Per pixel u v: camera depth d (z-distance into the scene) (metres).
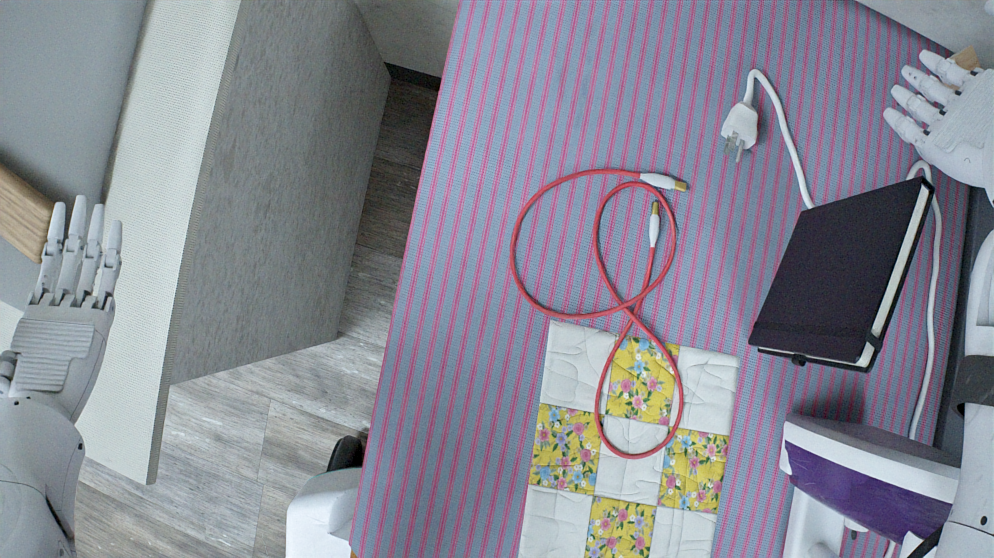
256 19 0.727
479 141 0.608
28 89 0.590
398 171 1.504
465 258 0.605
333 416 1.487
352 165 1.328
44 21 0.592
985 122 0.362
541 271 0.604
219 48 0.607
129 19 0.591
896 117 0.481
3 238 0.585
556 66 0.610
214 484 1.483
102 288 0.468
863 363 0.402
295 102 0.922
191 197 0.604
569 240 0.605
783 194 0.606
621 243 0.605
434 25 1.115
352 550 0.609
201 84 0.605
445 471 0.599
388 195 1.503
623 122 0.608
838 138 0.608
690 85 0.609
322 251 1.235
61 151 0.588
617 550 0.595
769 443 0.599
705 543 0.595
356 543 0.599
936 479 0.386
